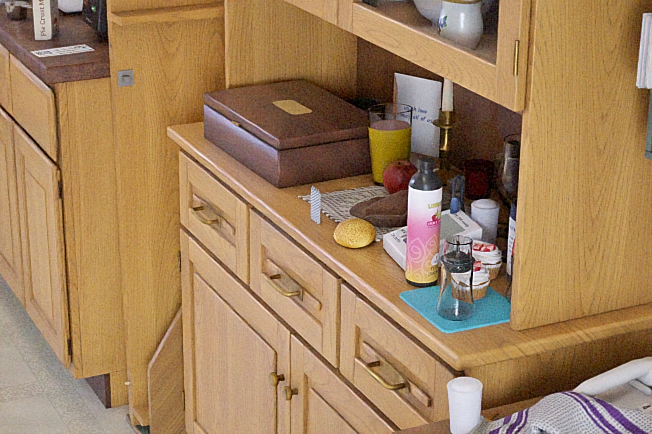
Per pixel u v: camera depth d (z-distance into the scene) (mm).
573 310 2196
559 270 2158
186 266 3178
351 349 2444
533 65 2013
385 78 3093
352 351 2442
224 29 3332
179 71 3313
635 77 2100
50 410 3647
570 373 2209
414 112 2932
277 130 2760
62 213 3452
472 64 2121
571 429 1942
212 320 3079
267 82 3126
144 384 3513
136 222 3377
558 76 2038
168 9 3229
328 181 2787
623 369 2036
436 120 2778
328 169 2781
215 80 3359
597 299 2211
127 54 3246
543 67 2022
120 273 3548
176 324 3377
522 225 2099
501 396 2163
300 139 2730
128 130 3301
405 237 2421
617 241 2190
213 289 3061
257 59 3097
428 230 2274
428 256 2291
